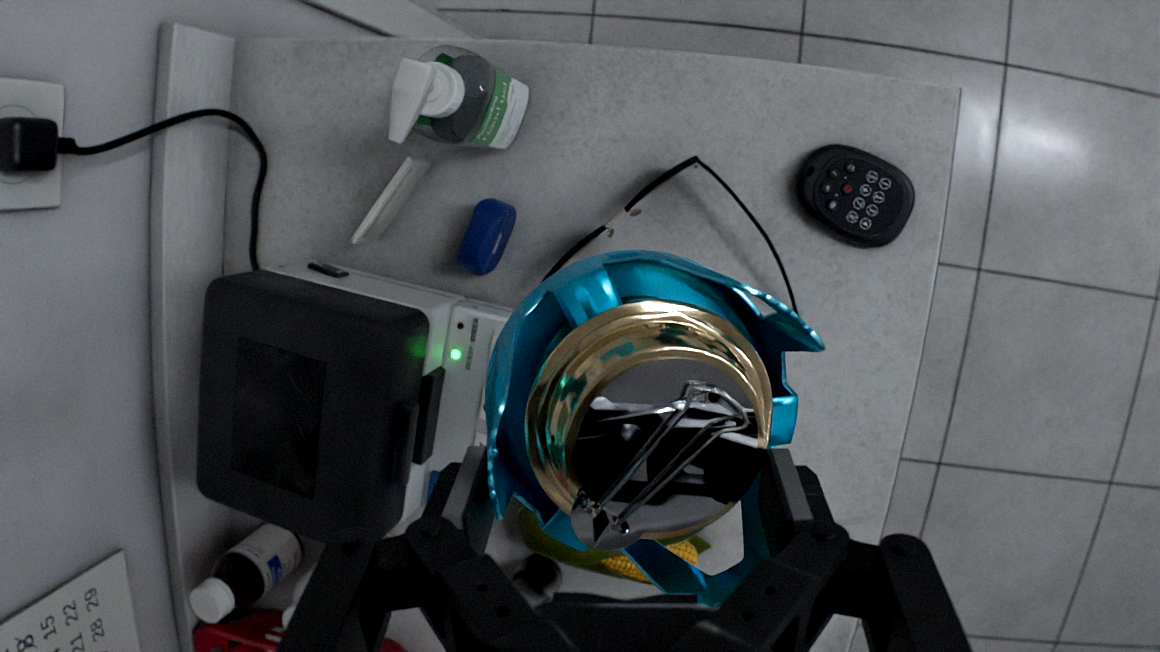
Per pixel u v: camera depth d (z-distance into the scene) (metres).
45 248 0.427
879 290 0.510
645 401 0.193
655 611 0.144
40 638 0.433
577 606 0.146
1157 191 1.217
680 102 0.513
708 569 0.574
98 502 0.500
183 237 0.548
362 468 0.460
